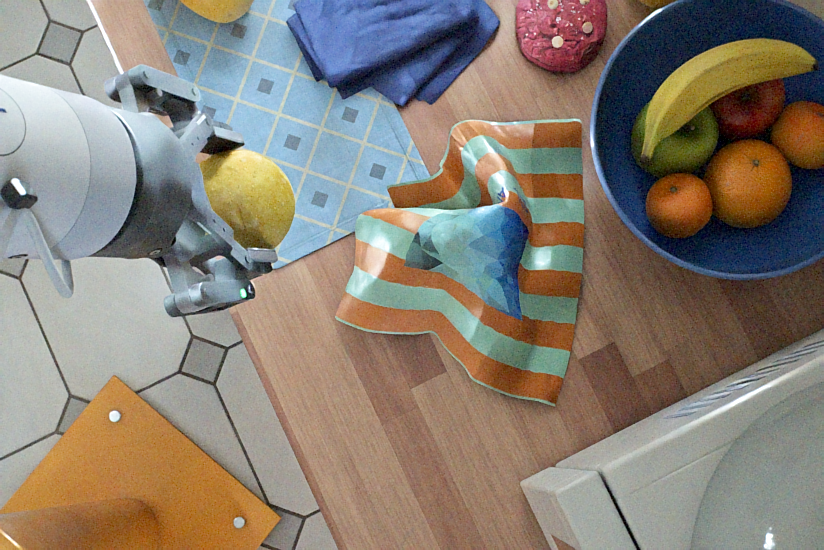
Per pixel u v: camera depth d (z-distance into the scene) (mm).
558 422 996
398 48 1028
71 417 1902
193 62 1045
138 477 1874
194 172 628
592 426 995
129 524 1687
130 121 542
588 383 1001
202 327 1925
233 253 637
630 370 1002
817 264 1017
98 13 1055
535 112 1039
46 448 1894
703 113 957
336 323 1010
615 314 1010
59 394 1908
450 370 1003
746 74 923
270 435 1896
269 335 1008
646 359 1004
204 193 631
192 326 1925
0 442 1896
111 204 510
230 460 1890
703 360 1004
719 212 968
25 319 1928
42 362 1916
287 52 1046
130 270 1940
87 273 1940
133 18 1054
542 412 997
